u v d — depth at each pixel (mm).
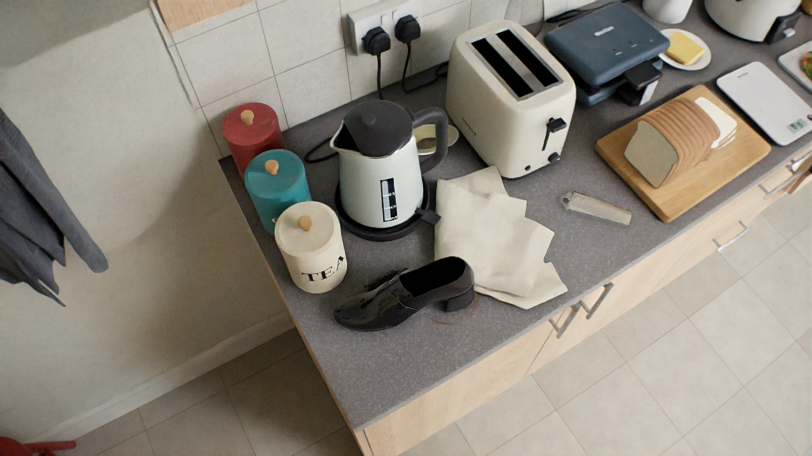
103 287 1261
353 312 932
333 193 1104
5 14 705
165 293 1410
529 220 1055
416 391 897
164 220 1208
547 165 1120
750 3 1233
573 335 1542
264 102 1101
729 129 1101
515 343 1201
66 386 1481
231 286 1550
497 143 1043
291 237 893
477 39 1053
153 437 1717
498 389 1565
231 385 1811
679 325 1893
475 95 1037
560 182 1109
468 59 1026
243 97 1062
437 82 1259
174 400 1783
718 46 1324
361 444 1182
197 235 1307
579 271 1006
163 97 969
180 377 1765
